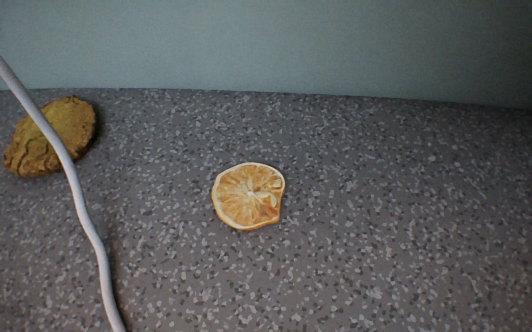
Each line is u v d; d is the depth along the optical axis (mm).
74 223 183
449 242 171
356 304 155
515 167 199
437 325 147
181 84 254
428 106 232
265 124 225
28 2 192
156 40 219
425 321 148
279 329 149
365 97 239
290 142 215
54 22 207
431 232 175
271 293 159
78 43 223
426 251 169
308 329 149
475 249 168
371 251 170
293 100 238
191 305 156
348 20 194
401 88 238
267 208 184
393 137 215
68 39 220
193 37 215
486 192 189
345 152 209
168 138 220
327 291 159
